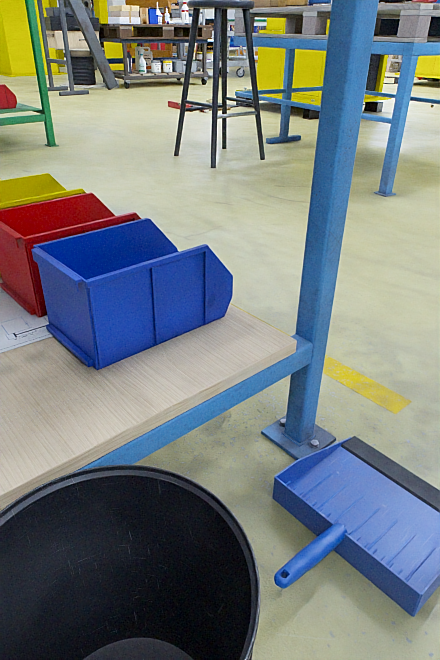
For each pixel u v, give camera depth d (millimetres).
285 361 727
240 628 426
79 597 533
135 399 605
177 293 693
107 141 3162
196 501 462
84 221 908
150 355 686
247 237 1748
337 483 802
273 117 4100
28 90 5536
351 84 578
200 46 7528
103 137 3273
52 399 603
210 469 829
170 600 552
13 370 652
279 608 632
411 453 867
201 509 461
